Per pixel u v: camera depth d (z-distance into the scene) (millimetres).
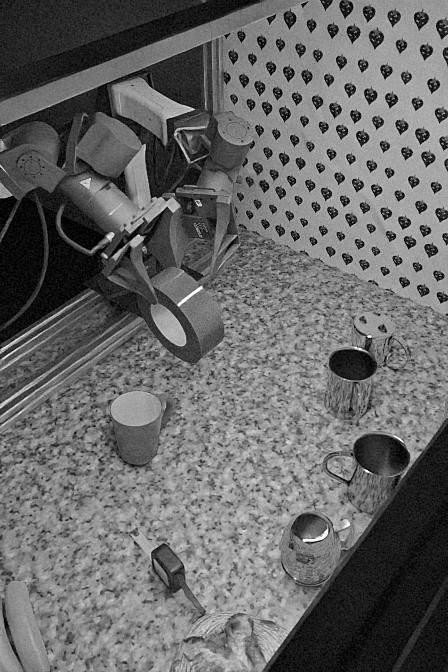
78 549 1031
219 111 1533
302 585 979
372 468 1119
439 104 1195
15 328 2613
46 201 3252
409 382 1295
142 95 1114
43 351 1375
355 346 1304
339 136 1372
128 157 830
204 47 1431
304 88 1364
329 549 932
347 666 166
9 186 827
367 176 1380
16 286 2820
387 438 1058
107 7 2281
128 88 1132
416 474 199
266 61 1390
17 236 3114
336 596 171
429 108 1211
